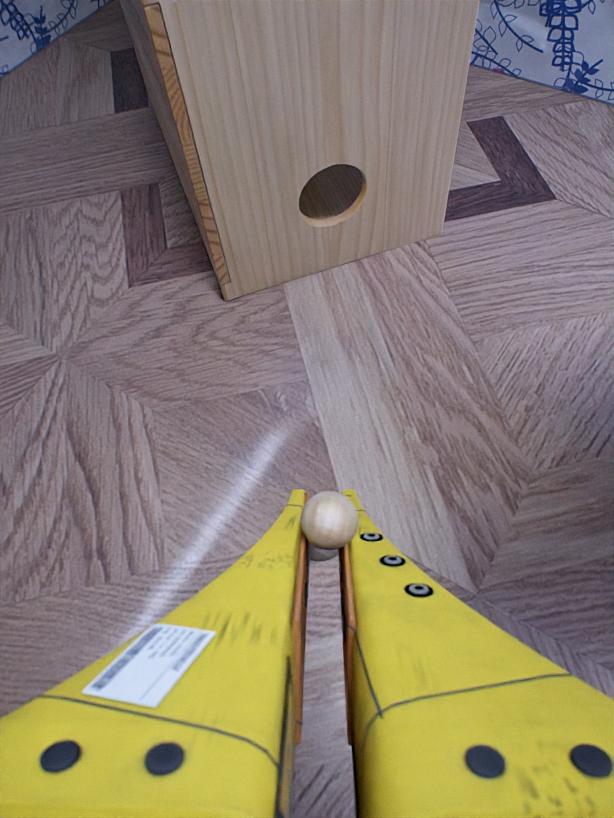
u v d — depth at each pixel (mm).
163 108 559
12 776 63
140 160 783
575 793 61
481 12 785
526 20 762
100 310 655
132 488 545
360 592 106
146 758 65
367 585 108
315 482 537
